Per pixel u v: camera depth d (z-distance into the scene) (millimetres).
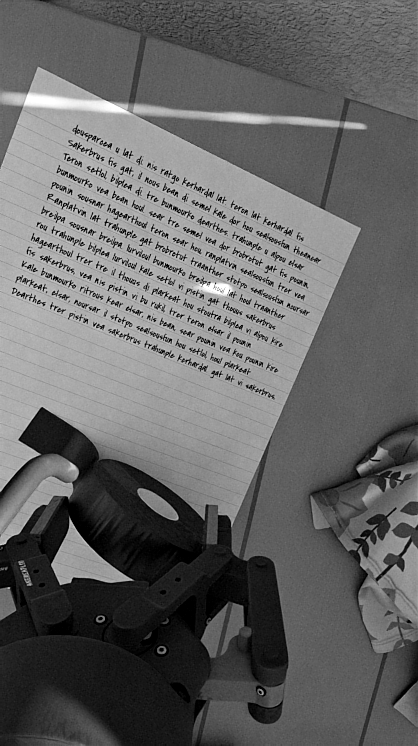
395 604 341
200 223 303
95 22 278
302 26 362
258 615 188
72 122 284
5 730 115
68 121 283
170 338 311
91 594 195
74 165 287
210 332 314
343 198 315
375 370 335
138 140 290
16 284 292
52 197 288
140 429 316
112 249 297
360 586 359
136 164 292
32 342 298
